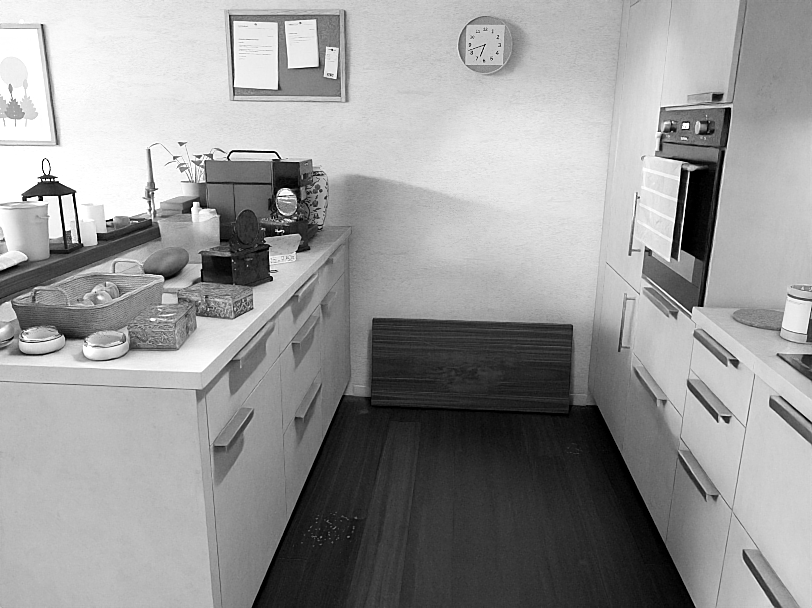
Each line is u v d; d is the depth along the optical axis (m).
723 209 1.828
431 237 3.273
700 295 1.900
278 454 2.070
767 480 1.458
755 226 1.834
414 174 3.196
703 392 1.788
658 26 2.377
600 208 3.172
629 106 2.748
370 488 2.644
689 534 1.916
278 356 2.033
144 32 3.112
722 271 1.875
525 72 3.032
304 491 2.617
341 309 3.151
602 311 3.127
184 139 3.234
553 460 2.880
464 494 2.609
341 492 2.613
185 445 1.419
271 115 3.171
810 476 1.286
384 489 2.638
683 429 1.993
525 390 3.327
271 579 2.114
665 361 2.181
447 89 3.078
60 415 1.423
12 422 1.436
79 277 1.825
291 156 3.217
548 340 3.289
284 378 2.115
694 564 1.870
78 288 1.822
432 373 3.352
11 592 1.563
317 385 2.531
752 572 1.446
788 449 1.372
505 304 3.337
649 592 2.075
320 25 3.034
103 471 1.453
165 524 1.478
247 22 3.054
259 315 1.771
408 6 2.994
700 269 1.897
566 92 3.042
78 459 1.449
